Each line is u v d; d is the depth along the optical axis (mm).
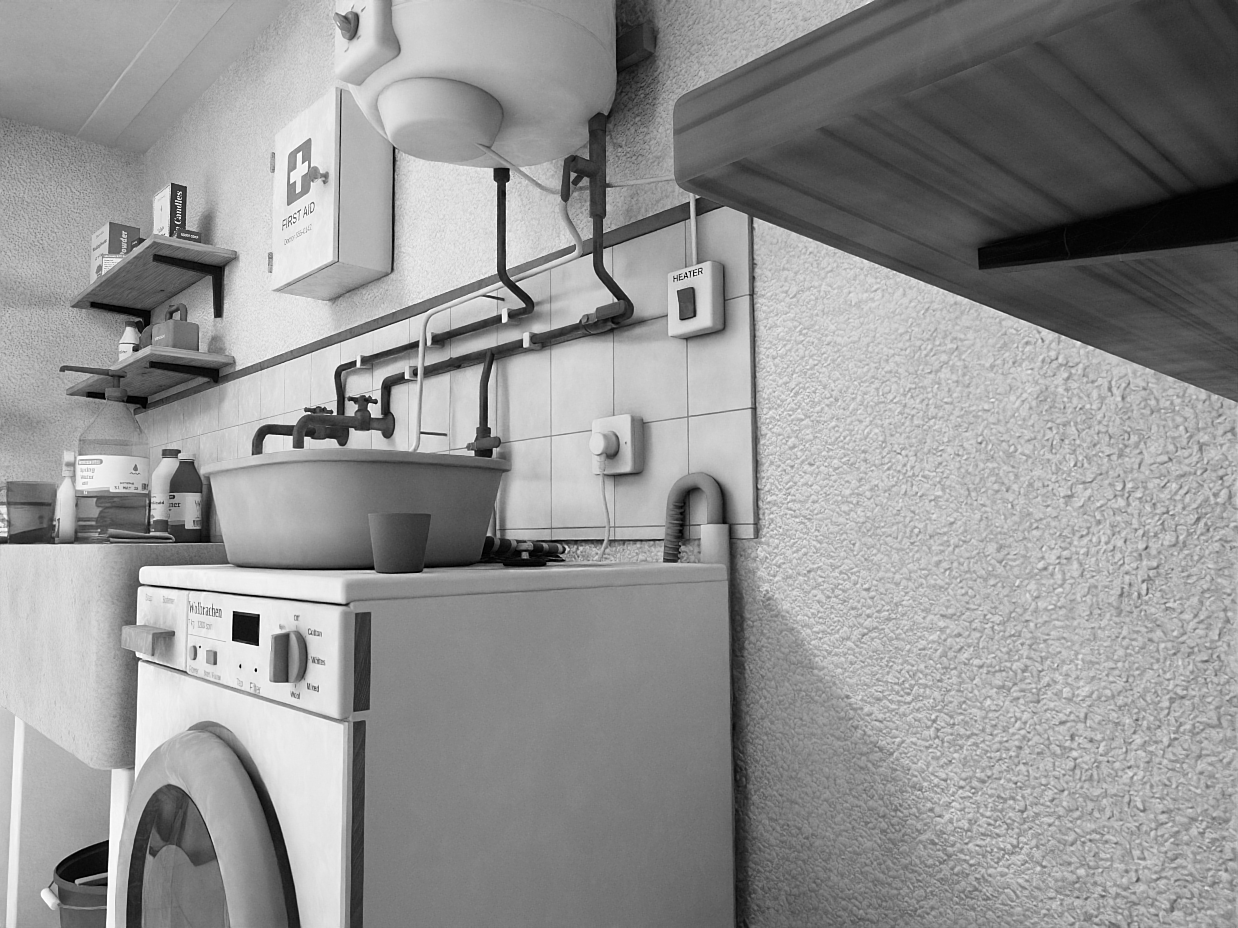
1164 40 143
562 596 973
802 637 1129
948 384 1004
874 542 1063
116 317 3241
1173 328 341
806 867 1109
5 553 1746
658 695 1064
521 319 1569
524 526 1534
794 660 1136
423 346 1696
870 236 235
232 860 856
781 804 1140
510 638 922
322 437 1988
